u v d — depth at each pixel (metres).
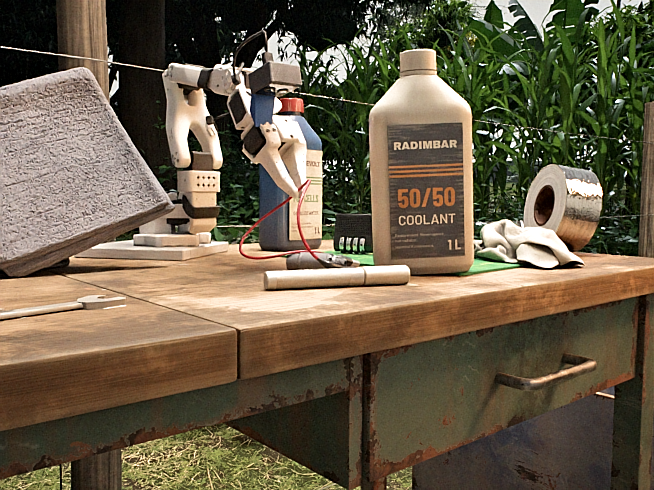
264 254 0.911
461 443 0.607
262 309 0.460
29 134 0.683
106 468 1.105
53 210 0.660
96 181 0.698
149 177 0.723
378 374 0.527
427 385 0.569
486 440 1.262
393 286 0.586
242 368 0.398
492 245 0.811
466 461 1.303
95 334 0.372
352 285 0.579
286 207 0.949
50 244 0.641
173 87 0.855
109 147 0.721
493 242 0.810
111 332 0.378
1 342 0.350
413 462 0.562
